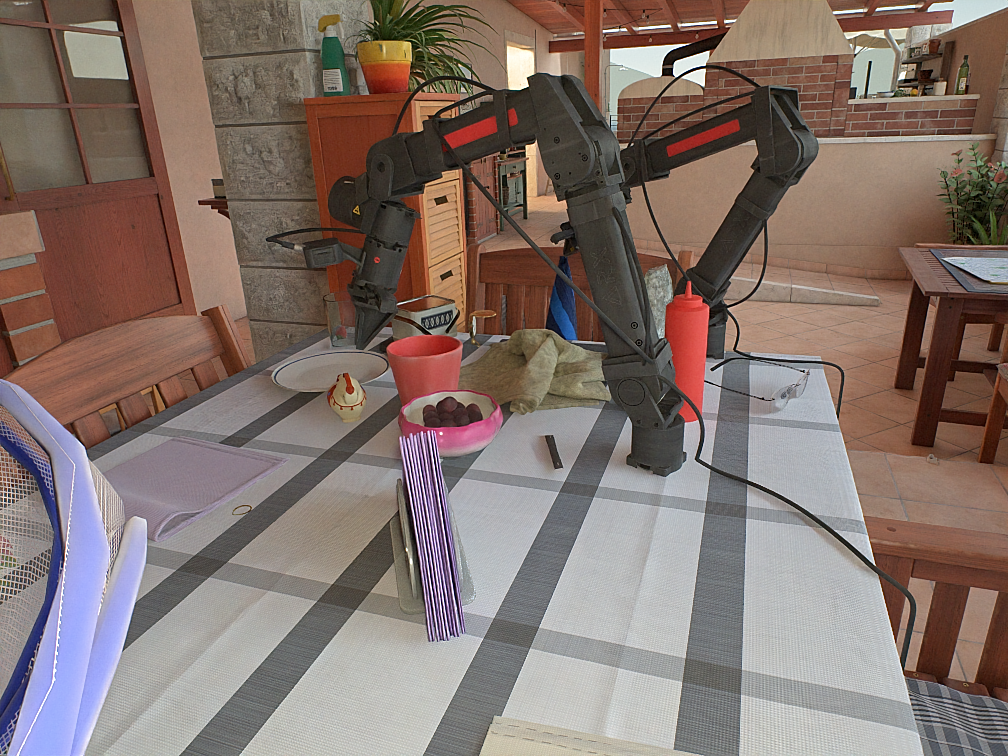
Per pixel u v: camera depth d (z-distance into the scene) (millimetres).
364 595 614
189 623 588
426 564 567
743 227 1045
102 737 480
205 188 4131
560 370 1076
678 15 9497
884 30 9271
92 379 991
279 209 2526
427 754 457
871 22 9046
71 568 108
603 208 722
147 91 3622
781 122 950
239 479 818
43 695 83
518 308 1614
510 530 701
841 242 6010
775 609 574
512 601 598
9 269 1568
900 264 5910
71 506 125
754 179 1013
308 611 596
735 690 497
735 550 654
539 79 695
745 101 6023
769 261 6245
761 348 4400
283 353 1275
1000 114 5357
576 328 1420
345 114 2231
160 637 573
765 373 1084
